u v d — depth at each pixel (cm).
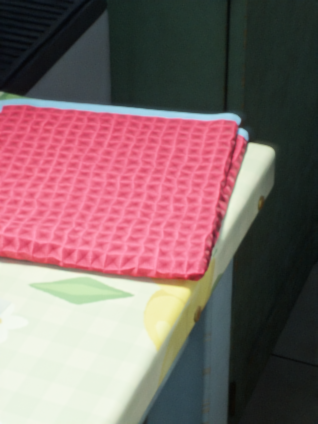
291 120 140.6
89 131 70.6
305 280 166.9
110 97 115.1
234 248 66.4
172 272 60.4
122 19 116.6
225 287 73.9
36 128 70.9
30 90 98.4
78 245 61.6
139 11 115.4
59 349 56.9
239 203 66.5
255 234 136.0
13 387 54.9
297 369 164.0
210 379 75.4
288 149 142.4
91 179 66.6
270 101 129.4
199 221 63.4
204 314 72.1
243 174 68.5
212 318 72.6
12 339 57.5
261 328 149.7
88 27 103.3
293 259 159.1
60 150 69.0
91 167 67.6
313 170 158.9
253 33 114.8
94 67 109.4
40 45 96.4
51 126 71.0
